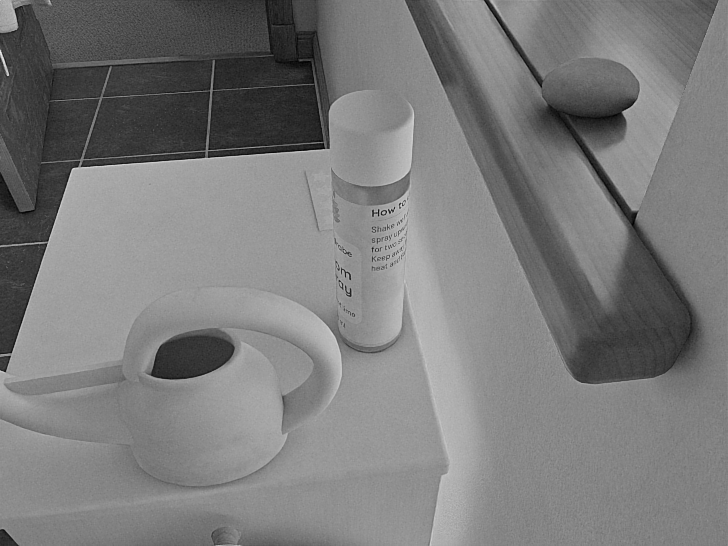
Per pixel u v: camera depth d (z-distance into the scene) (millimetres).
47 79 2019
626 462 246
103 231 626
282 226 631
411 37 581
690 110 187
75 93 2046
